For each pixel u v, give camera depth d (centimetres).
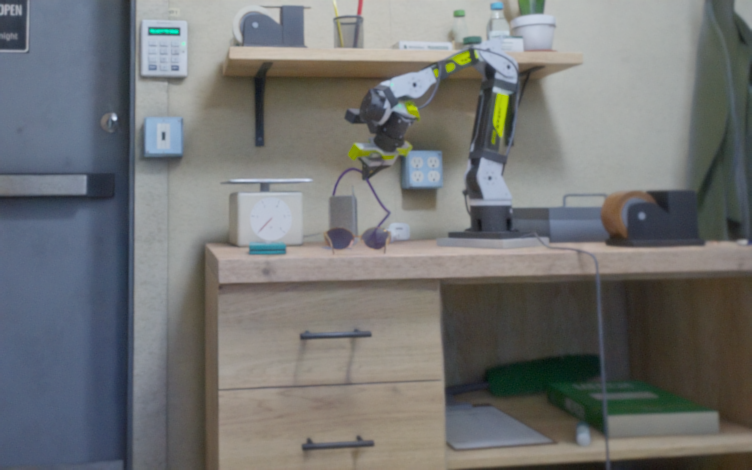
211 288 161.8
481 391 198.6
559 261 145.6
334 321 142.5
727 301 170.3
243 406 138.6
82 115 214.4
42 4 216.2
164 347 193.1
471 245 162.8
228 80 203.5
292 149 203.8
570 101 216.1
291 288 142.1
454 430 163.5
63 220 210.6
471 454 148.8
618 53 219.7
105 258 211.0
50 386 205.5
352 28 197.4
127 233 209.7
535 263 144.9
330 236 157.3
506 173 211.2
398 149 172.5
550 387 185.9
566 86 216.4
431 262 142.2
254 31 186.7
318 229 202.5
